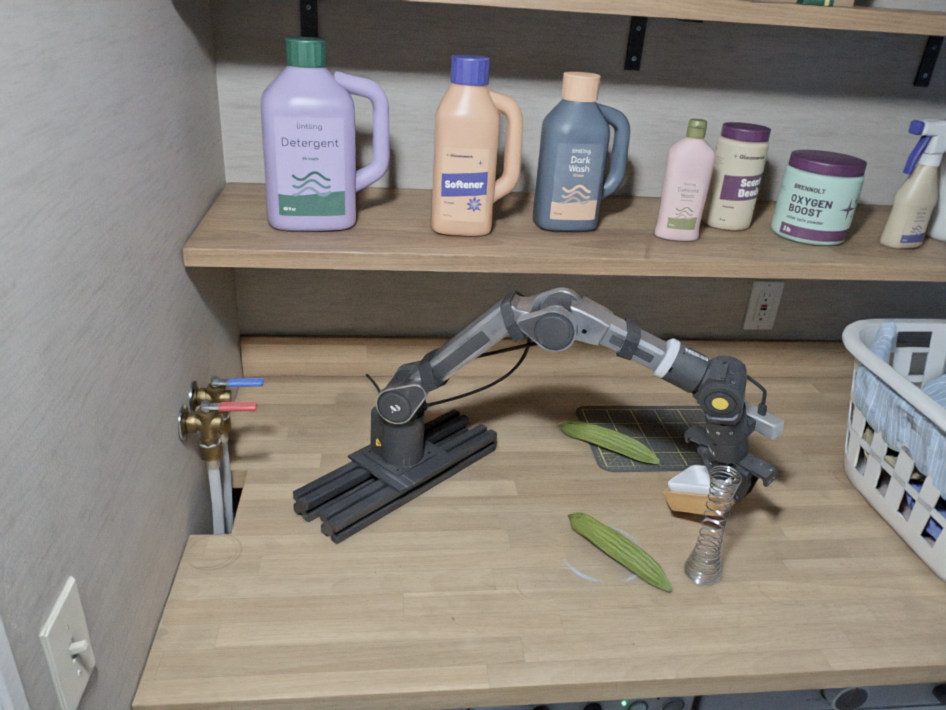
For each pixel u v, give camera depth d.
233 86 1.298
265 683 0.899
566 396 1.554
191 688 0.887
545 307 1.050
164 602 0.996
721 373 1.034
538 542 1.152
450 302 1.533
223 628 0.968
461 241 1.159
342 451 1.330
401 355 1.560
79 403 0.711
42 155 0.630
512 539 1.154
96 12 0.747
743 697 1.092
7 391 0.574
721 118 1.418
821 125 1.446
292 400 1.470
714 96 1.397
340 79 1.097
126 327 0.841
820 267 1.182
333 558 1.093
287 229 1.141
